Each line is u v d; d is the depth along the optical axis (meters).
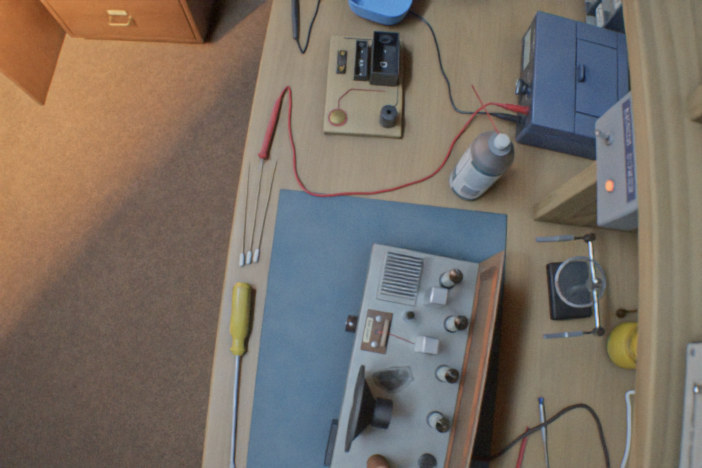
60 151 1.598
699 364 0.303
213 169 1.607
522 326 0.687
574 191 0.586
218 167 1.609
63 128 1.617
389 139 0.735
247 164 0.718
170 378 1.470
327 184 0.717
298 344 0.668
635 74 0.387
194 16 1.498
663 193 0.353
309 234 0.699
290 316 0.675
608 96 0.684
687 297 0.337
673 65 0.377
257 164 0.719
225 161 1.614
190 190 1.591
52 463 1.394
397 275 0.613
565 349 0.683
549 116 0.672
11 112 1.622
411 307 0.639
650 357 0.330
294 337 0.670
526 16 0.791
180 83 1.665
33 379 1.444
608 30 0.708
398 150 0.732
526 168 0.735
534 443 0.655
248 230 0.699
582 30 0.705
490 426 0.655
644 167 0.367
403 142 0.735
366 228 0.704
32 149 1.596
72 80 1.654
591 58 0.696
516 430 0.658
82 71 1.663
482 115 0.749
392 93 0.736
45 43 1.571
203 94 1.659
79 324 1.488
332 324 0.675
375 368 0.622
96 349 1.476
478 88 0.758
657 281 0.339
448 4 0.788
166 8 1.442
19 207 1.554
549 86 0.682
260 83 0.745
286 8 0.774
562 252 0.711
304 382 0.658
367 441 0.603
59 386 1.444
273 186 0.713
